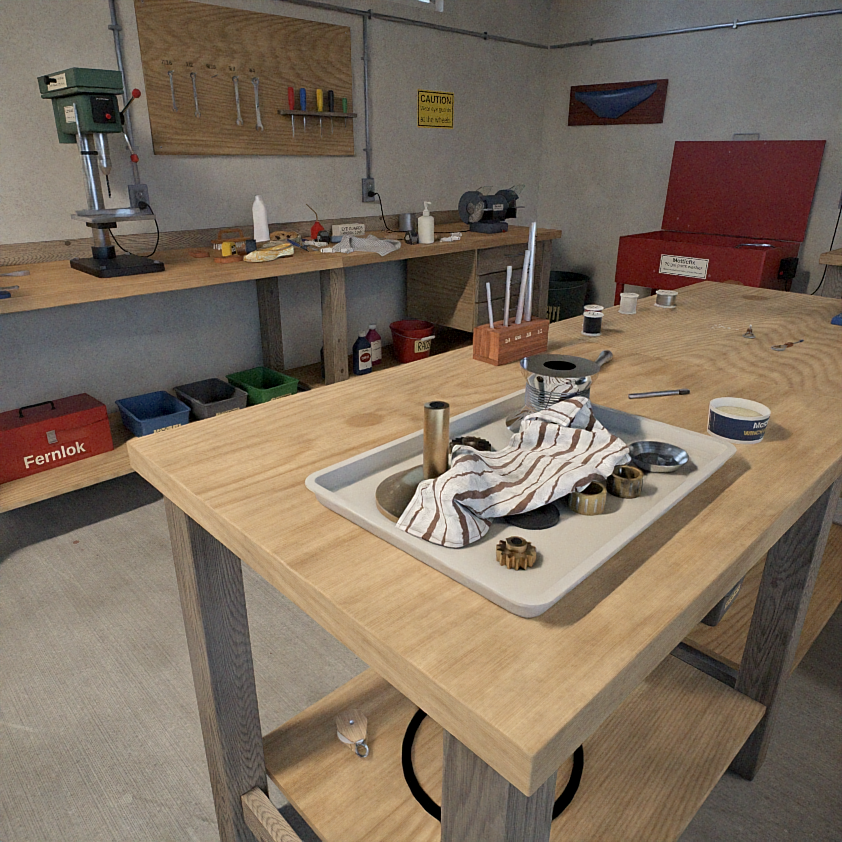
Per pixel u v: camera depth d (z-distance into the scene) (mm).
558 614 609
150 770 1466
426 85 3681
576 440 883
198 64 2777
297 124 3174
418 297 3807
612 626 594
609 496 813
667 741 1285
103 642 1852
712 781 1202
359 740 1255
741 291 2078
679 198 3865
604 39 3985
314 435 995
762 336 1557
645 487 836
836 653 1822
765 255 3139
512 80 4147
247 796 1192
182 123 2798
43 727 1574
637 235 3780
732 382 1238
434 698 539
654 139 3942
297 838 1119
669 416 1075
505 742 484
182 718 1604
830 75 3225
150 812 1372
